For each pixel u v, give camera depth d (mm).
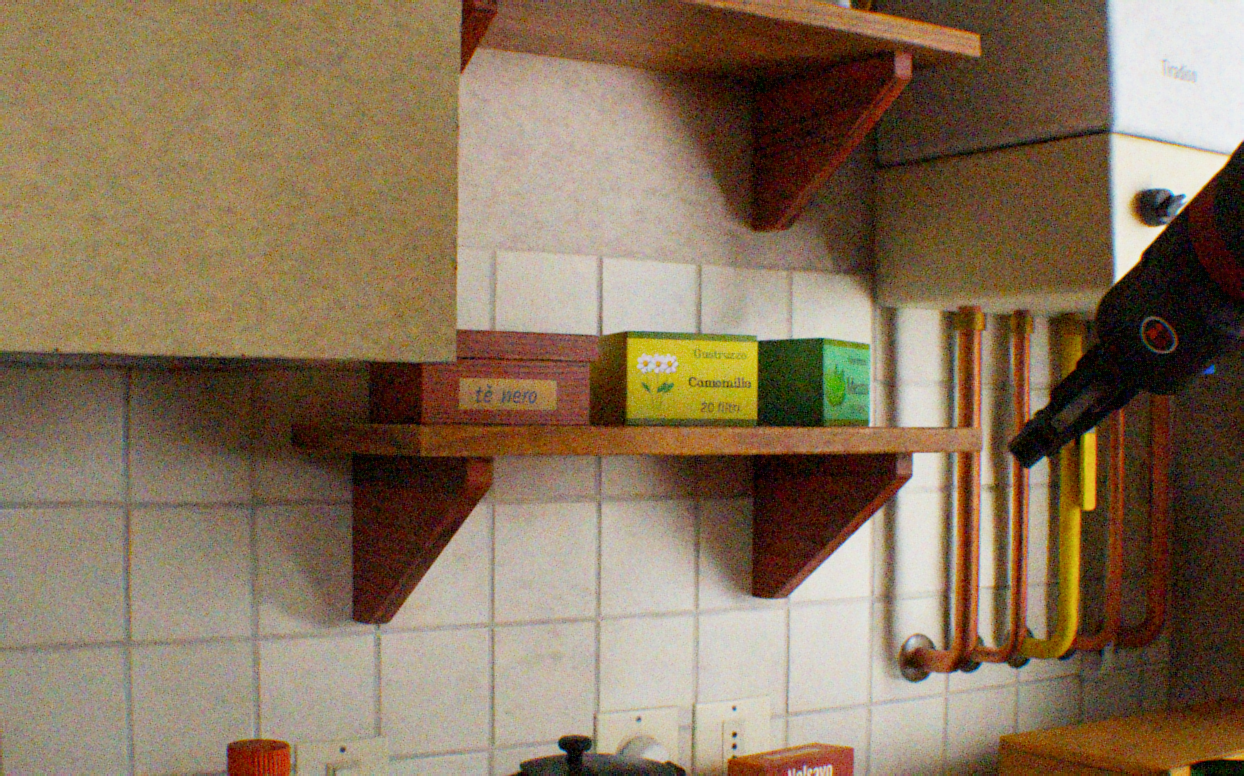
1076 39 1360
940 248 1500
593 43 1337
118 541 1188
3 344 829
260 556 1248
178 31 879
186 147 883
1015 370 1587
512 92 1373
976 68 1461
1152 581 1695
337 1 930
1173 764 1371
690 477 1461
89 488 1177
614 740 1414
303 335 920
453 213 970
